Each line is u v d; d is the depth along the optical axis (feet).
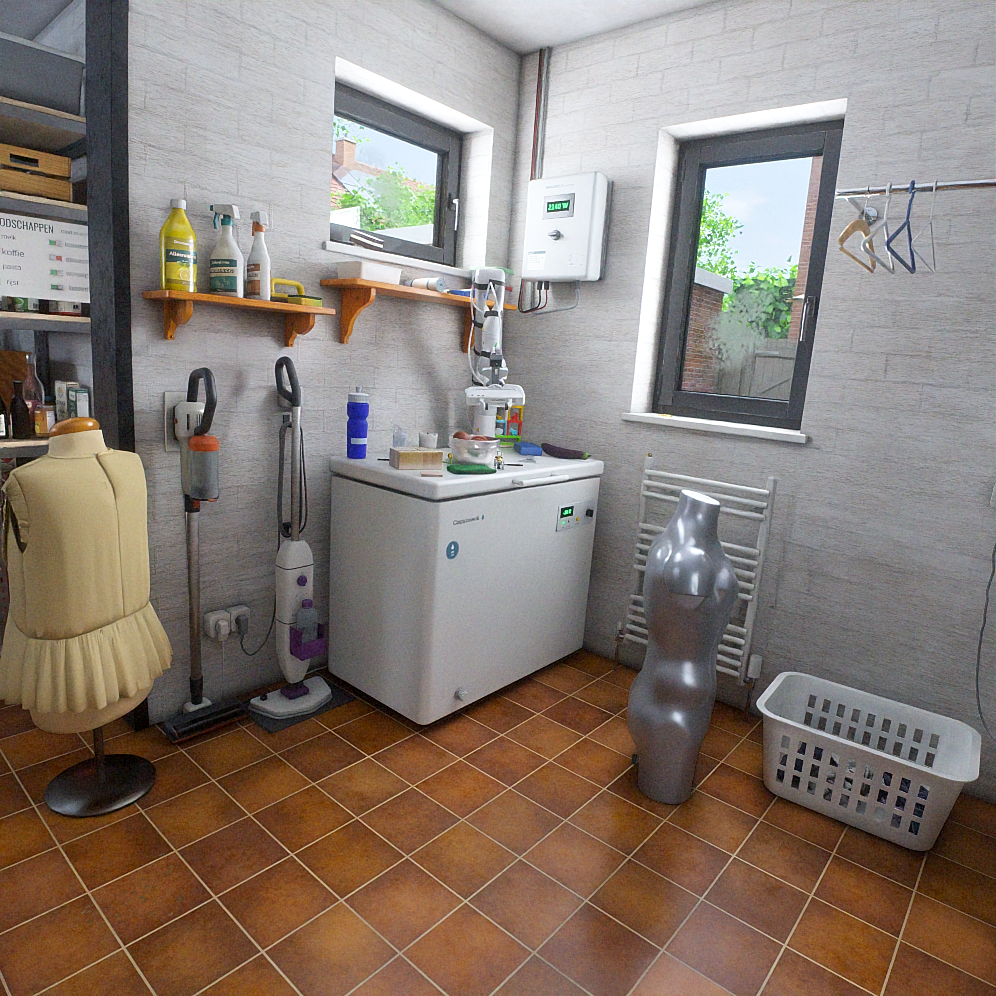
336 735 6.956
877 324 6.682
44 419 7.773
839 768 5.952
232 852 5.194
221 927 4.486
